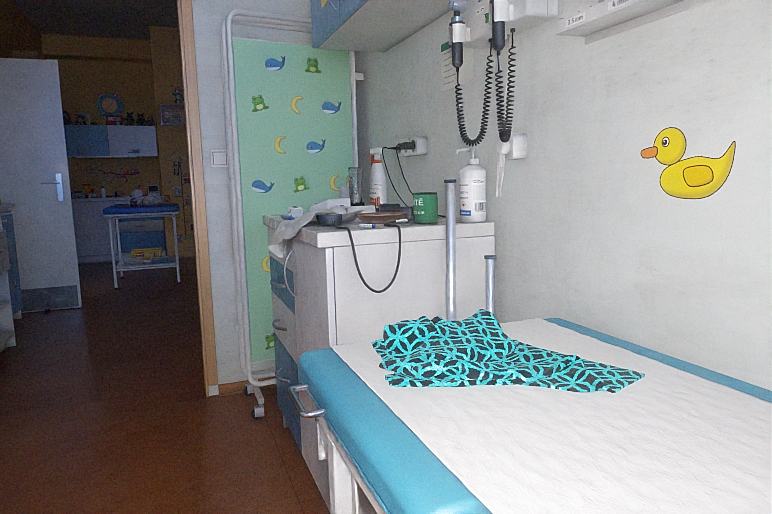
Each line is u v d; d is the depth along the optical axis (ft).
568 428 2.314
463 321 3.461
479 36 4.666
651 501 1.790
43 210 14.641
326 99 7.905
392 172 7.490
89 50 24.197
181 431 7.458
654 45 3.359
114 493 5.993
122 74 25.468
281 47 7.518
